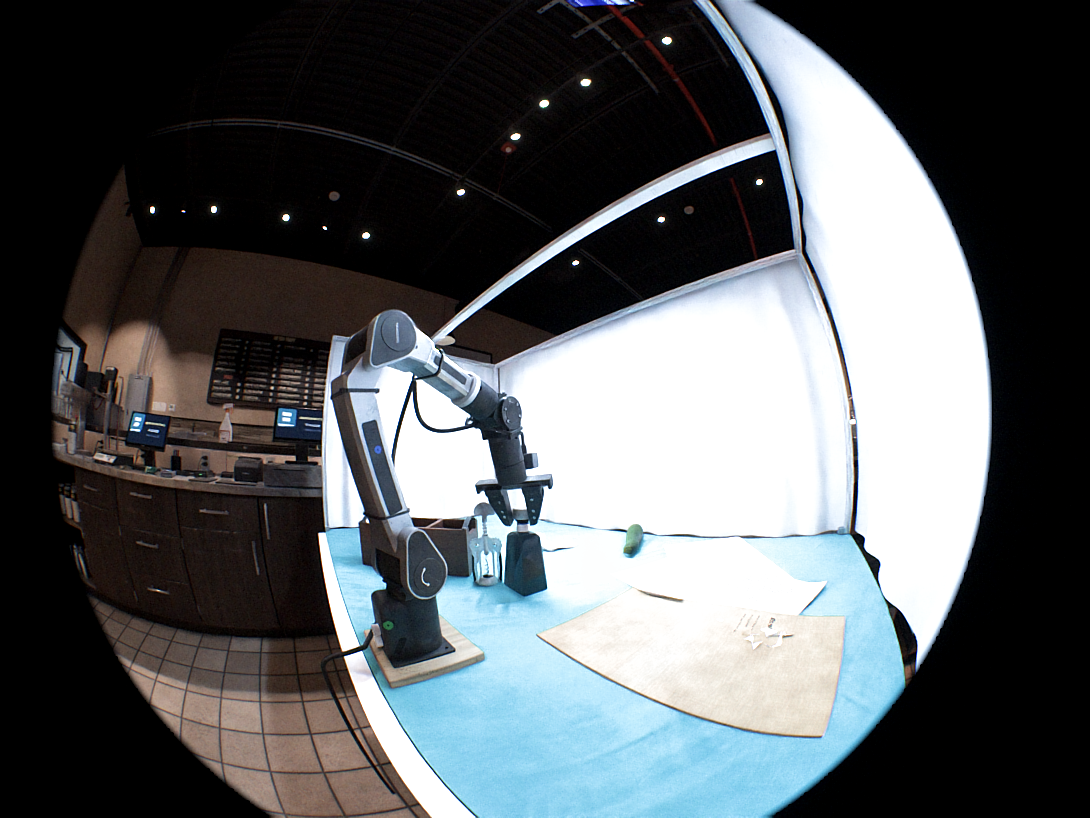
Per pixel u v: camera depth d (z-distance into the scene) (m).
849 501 0.374
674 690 0.186
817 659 0.113
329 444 1.013
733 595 0.355
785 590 0.296
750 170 1.615
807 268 0.467
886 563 0.134
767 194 2.665
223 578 0.710
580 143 2.677
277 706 0.399
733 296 0.695
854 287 0.243
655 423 0.896
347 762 0.294
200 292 2.299
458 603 0.470
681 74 1.089
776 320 0.592
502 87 1.823
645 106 1.907
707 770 0.062
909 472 0.119
